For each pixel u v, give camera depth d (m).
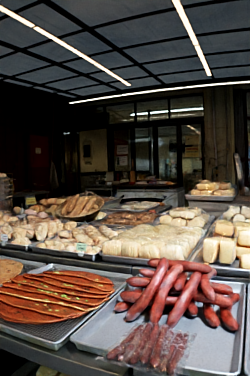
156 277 0.852
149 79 5.694
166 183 5.123
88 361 0.651
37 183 5.789
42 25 2.924
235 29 3.181
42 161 5.918
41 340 0.682
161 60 4.430
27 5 2.424
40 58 3.799
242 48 3.859
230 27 3.146
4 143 5.079
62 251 1.348
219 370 0.589
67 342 0.734
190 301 0.828
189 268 0.934
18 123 5.392
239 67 4.836
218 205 2.217
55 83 5.547
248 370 0.546
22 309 0.844
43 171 5.957
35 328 0.756
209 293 0.809
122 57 4.259
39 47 3.572
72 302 0.900
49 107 6.261
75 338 0.709
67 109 6.915
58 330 0.791
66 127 6.901
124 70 4.979
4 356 1.067
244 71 5.087
